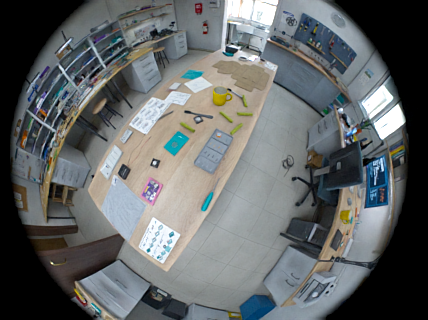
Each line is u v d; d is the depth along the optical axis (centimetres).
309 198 112.8
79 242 71.7
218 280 81.3
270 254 91.7
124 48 108.6
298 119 154.2
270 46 115.3
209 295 70.5
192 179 48.7
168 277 80.3
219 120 58.3
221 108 61.1
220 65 77.8
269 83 72.3
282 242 96.1
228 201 115.2
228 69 75.7
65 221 62.2
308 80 124.7
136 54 102.9
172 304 51.7
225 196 116.9
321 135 104.2
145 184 47.3
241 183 121.4
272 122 148.6
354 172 35.2
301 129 147.6
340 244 28.8
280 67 141.9
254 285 74.7
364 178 43.8
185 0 78.8
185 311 48.5
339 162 54.7
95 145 135.1
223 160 51.5
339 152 58.0
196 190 47.2
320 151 116.3
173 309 42.7
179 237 40.3
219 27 146.2
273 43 104.9
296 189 117.8
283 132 143.8
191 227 42.0
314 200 103.2
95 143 136.3
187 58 210.8
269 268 83.8
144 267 82.4
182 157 51.7
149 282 72.9
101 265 47.3
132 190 46.1
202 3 86.7
